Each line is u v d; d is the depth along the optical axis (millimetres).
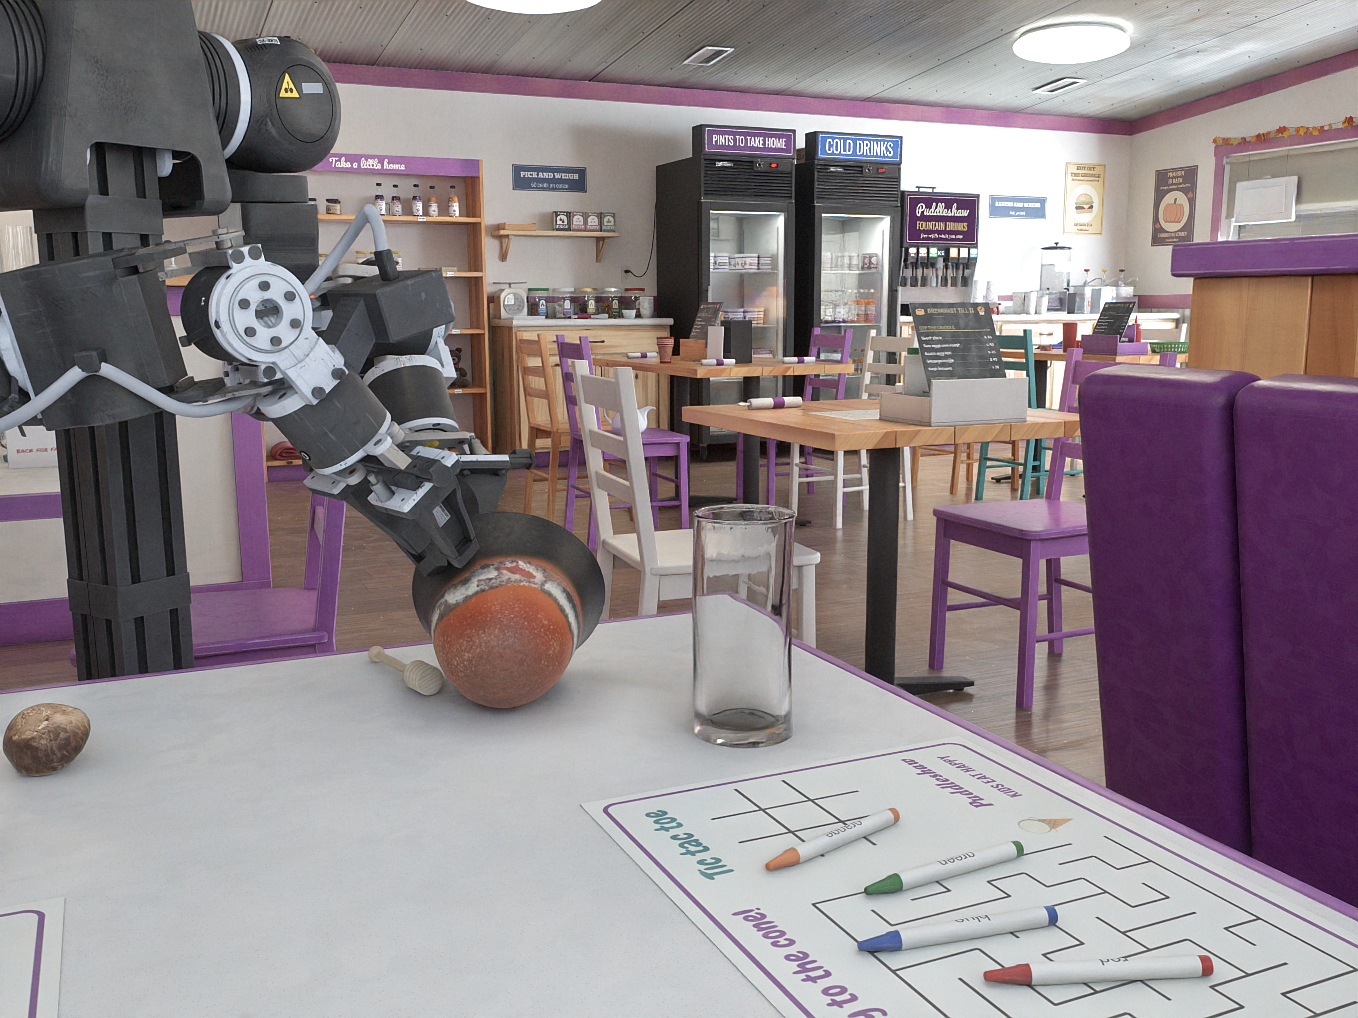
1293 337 1187
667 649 975
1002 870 592
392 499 725
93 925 545
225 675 912
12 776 718
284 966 511
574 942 529
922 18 7034
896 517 3098
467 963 512
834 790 690
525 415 7653
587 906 560
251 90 955
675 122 8290
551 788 697
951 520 3340
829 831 637
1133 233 9962
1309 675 1050
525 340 5796
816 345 6513
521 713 825
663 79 8031
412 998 487
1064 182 9700
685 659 948
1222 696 1149
